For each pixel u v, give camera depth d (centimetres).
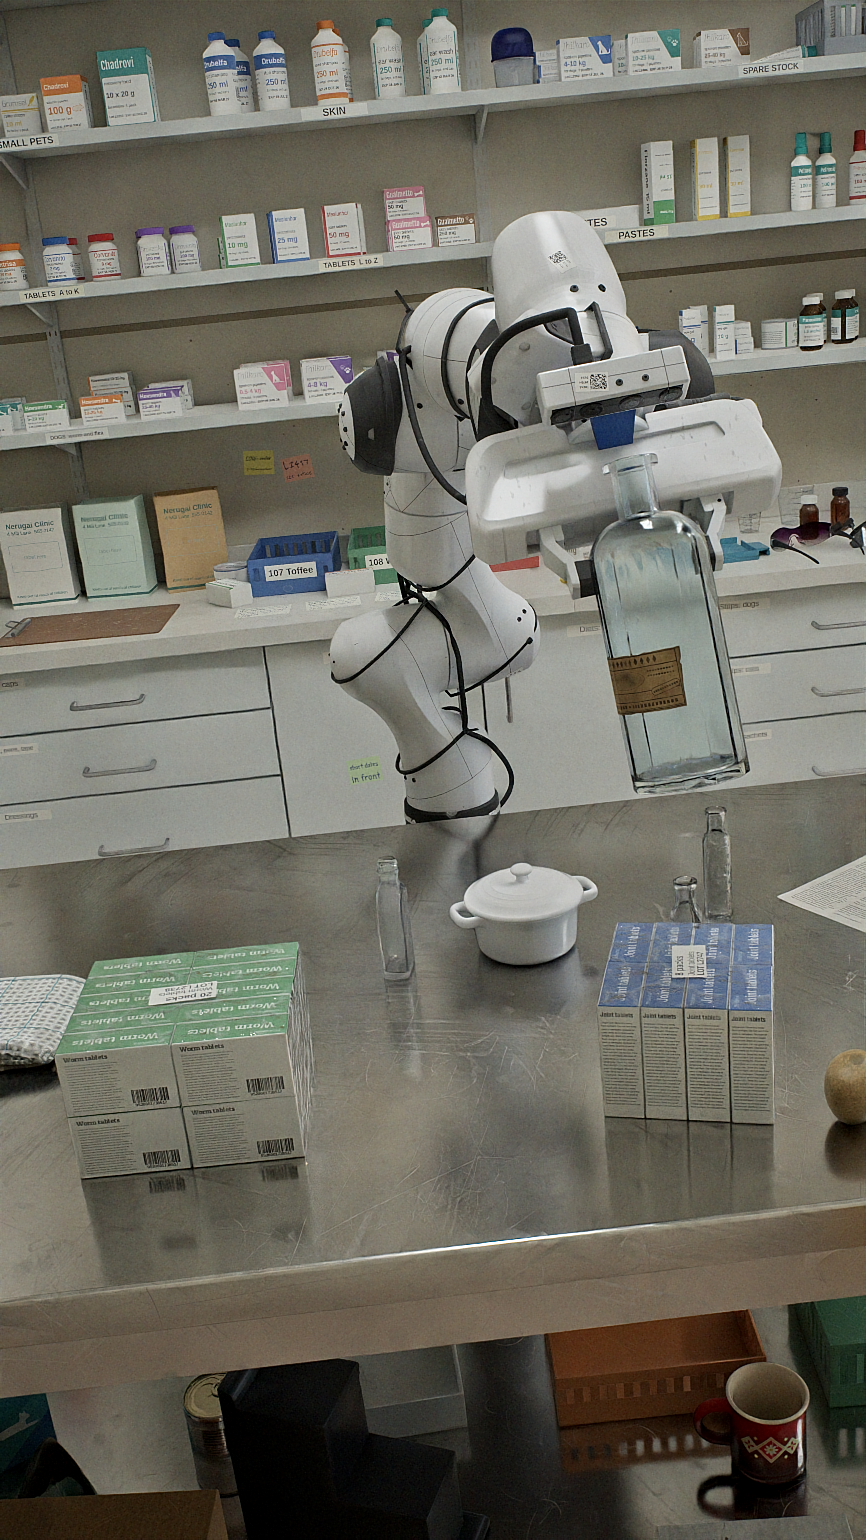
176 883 152.8
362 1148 103.9
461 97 256.4
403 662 163.7
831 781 162.3
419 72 271.2
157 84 275.5
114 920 145.4
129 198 282.1
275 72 262.8
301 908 143.8
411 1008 122.6
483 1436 161.6
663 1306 98.0
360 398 139.3
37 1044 118.2
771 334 288.3
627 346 92.9
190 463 300.2
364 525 306.8
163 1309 92.6
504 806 277.0
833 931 128.3
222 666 264.2
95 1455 164.4
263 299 290.0
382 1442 147.3
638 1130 102.7
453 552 157.4
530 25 275.9
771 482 89.0
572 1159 100.2
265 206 284.1
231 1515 154.6
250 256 268.1
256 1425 141.0
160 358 292.7
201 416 272.6
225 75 258.9
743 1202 94.0
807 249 293.0
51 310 287.2
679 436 91.2
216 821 274.6
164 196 282.4
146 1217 98.6
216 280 264.4
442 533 155.7
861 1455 154.1
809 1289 98.3
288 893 147.6
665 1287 97.5
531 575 278.2
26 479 299.3
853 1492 149.7
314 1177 101.1
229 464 300.7
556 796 277.0
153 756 269.4
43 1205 101.1
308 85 277.2
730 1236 93.3
